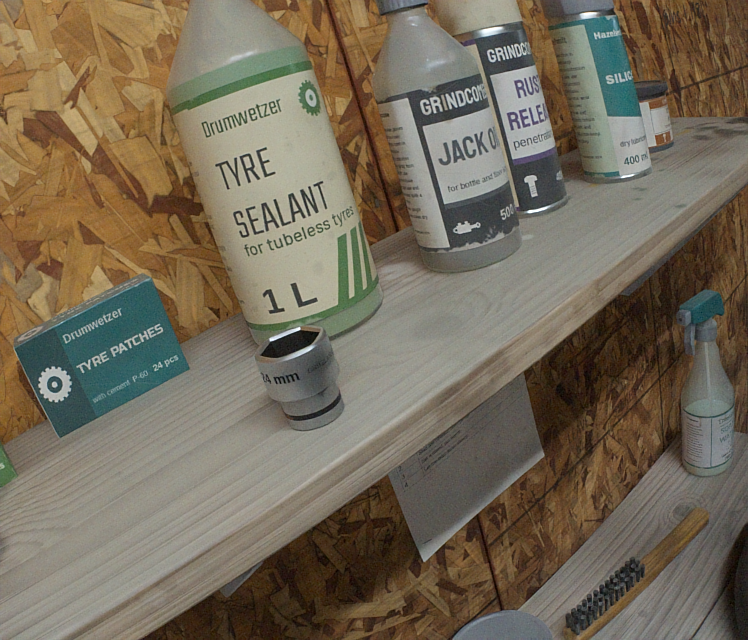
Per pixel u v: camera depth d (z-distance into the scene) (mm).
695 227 415
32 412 384
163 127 413
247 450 276
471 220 386
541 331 315
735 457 833
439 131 364
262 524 232
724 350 1068
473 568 694
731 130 597
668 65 820
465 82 358
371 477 261
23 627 191
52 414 343
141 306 364
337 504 252
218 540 222
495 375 298
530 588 777
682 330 930
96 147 385
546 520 767
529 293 345
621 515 822
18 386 376
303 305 350
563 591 733
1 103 336
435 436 280
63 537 245
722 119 665
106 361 357
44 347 334
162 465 284
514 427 687
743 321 1121
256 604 520
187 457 285
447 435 623
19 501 287
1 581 222
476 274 396
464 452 643
